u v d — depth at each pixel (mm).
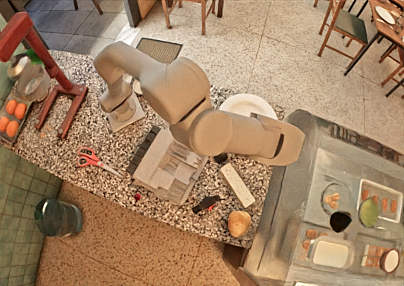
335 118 1986
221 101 912
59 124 861
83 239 1590
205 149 332
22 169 1198
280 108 914
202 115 319
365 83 2147
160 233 1643
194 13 2318
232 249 1225
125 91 765
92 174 806
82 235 1599
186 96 290
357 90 2106
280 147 447
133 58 332
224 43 2187
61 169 805
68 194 1691
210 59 2117
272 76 2087
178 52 2127
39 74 709
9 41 459
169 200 784
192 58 2114
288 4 2461
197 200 795
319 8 2493
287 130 437
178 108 290
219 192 806
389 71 2249
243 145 383
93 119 872
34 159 810
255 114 443
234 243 754
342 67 2187
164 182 774
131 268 1549
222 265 1587
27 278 1309
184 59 295
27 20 493
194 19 2285
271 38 2243
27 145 827
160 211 779
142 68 319
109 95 705
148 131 864
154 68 308
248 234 765
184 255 1601
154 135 817
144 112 887
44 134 845
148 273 1545
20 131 845
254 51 2171
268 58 2153
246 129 378
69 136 847
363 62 2245
